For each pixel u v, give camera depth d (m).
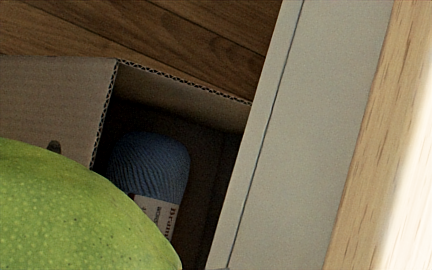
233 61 1.204
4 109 0.906
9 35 1.003
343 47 0.421
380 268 0.314
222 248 0.435
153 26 1.123
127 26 1.099
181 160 1.053
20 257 0.133
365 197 0.324
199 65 1.170
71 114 0.822
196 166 1.169
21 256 0.133
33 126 0.861
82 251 0.138
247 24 1.216
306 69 0.432
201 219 1.178
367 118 0.334
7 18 1.000
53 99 0.848
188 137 1.159
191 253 1.170
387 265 0.315
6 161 0.143
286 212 0.412
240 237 0.426
